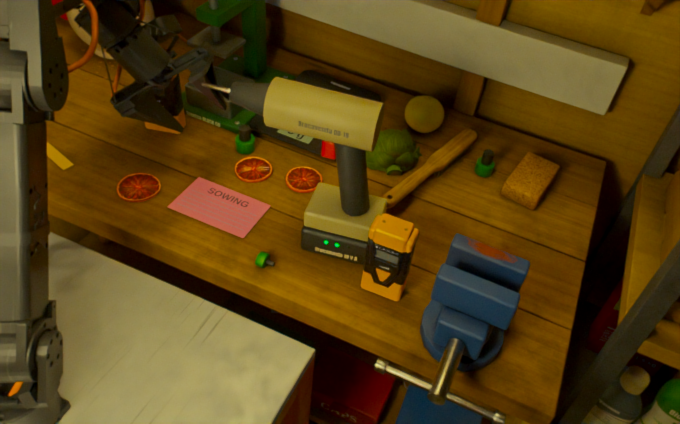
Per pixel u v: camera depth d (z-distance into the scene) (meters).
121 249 1.275
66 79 0.575
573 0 0.999
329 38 1.229
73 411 0.659
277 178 0.953
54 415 0.635
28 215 0.553
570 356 1.239
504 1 1.003
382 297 0.812
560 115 1.138
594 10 0.997
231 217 0.876
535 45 1.024
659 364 1.204
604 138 1.133
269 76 1.136
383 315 0.791
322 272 0.829
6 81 0.521
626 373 0.996
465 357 0.740
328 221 0.800
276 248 0.849
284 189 0.937
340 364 1.084
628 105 1.076
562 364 0.777
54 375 0.603
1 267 0.554
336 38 1.223
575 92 1.049
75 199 0.863
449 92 1.199
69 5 0.613
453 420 1.038
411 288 0.831
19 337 0.562
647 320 0.775
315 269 0.831
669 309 0.816
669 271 0.713
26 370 0.570
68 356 0.703
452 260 0.750
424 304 0.814
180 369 0.709
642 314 0.772
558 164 1.085
